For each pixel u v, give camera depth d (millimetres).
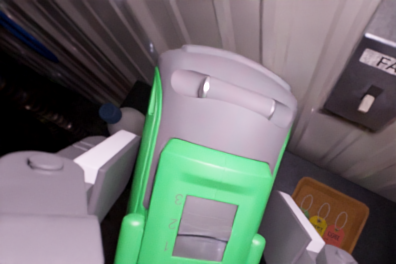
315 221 553
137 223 71
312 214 561
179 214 68
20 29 640
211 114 64
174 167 64
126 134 77
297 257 72
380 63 186
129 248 72
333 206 561
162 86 69
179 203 67
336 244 540
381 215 552
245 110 66
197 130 65
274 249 84
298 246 72
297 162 591
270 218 95
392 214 550
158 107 70
